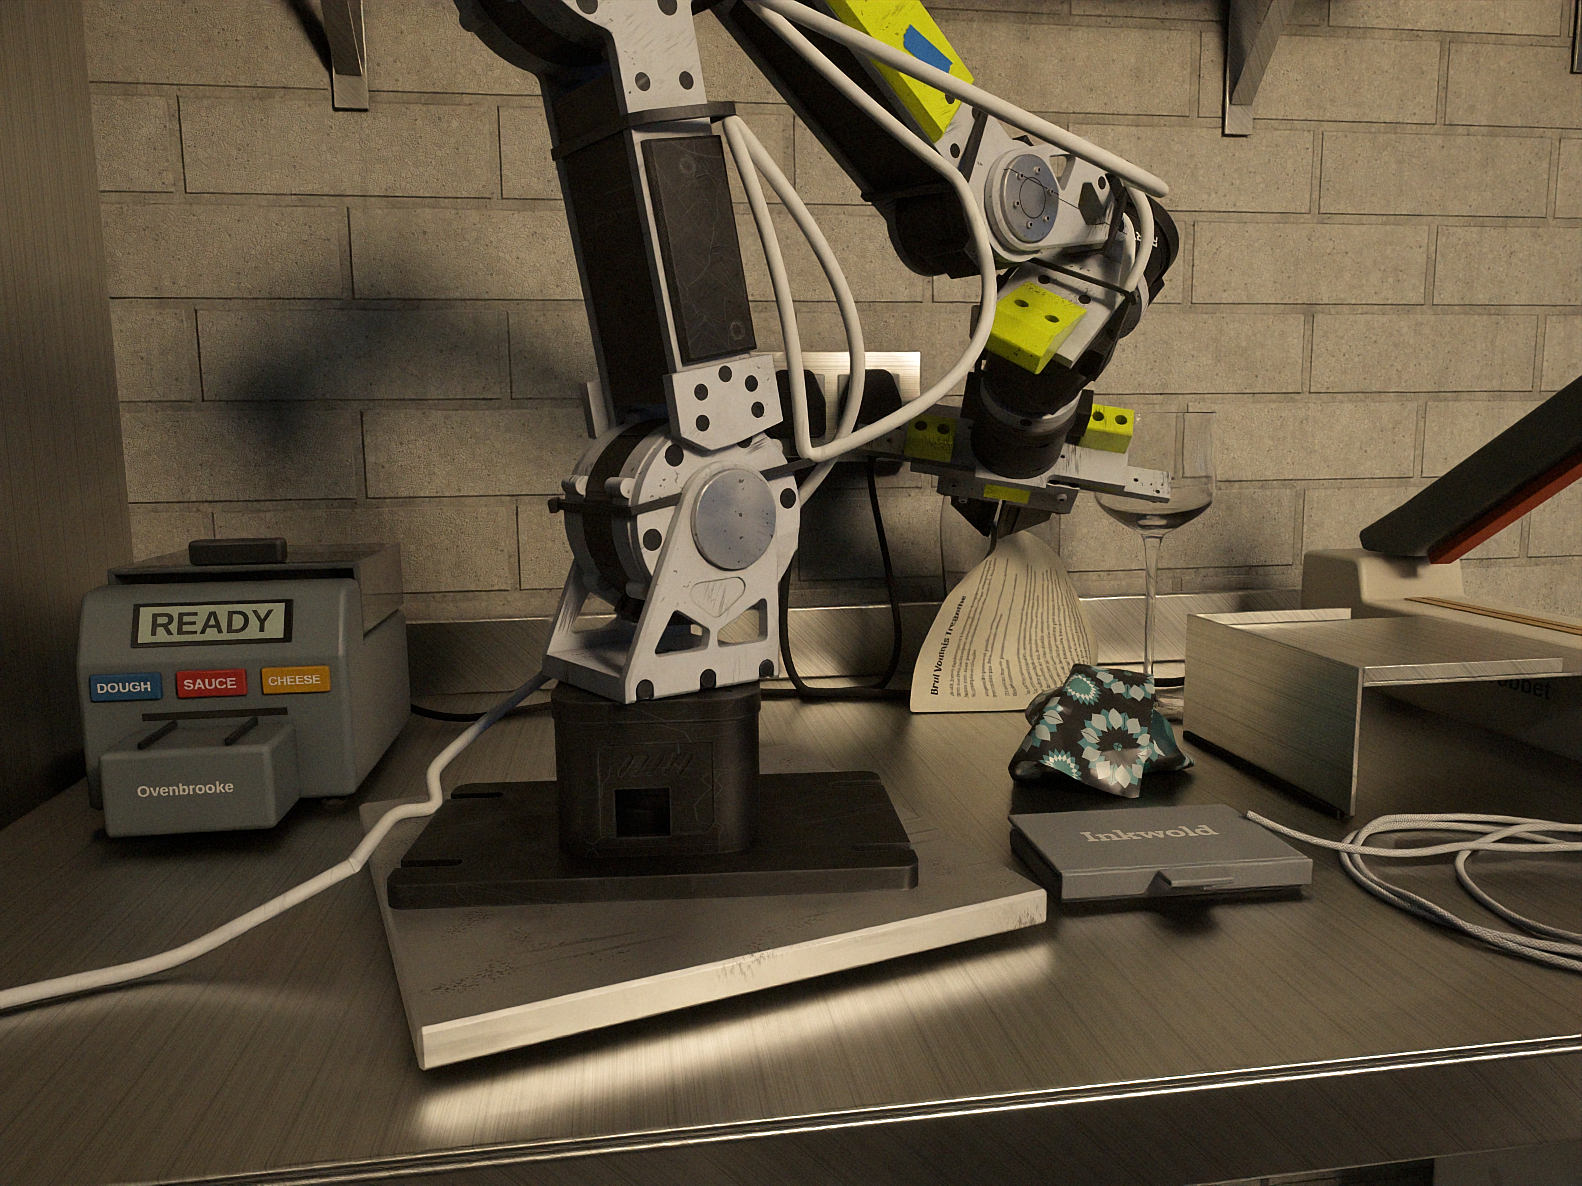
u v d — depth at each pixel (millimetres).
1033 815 538
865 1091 341
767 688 860
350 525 864
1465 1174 913
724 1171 328
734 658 467
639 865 447
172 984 413
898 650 864
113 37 795
